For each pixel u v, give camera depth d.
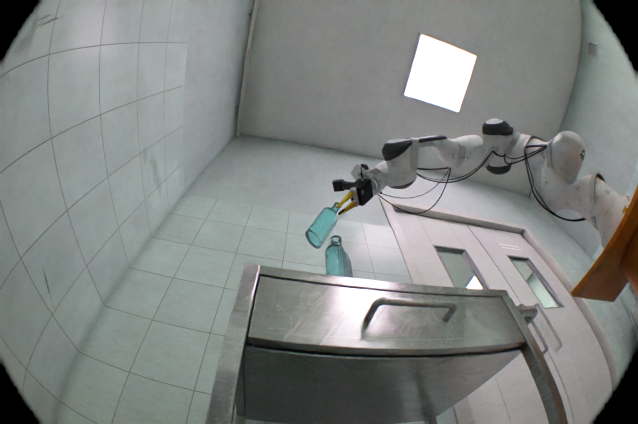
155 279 0.896
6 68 0.188
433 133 2.459
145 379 0.587
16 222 0.346
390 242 1.407
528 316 0.439
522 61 2.000
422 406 0.465
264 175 1.805
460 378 0.392
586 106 1.881
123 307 0.757
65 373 0.472
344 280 0.418
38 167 0.403
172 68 0.945
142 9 0.603
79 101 0.494
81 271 0.609
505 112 2.303
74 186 0.550
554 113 2.250
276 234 1.281
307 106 2.338
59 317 0.495
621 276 0.356
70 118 0.479
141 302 0.797
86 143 0.568
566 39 1.753
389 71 2.162
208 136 1.654
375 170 0.969
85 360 0.553
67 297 0.539
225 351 0.277
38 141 0.385
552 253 1.685
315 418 0.477
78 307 0.589
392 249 1.357
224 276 0.994
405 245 1.402
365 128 2.448
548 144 0.591
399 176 0.942
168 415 0.524
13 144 0.304
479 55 2.025
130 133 0.780
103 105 0.600
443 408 0.492
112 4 0.459
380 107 2.339
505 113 2.308
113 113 0.658
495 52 1.990
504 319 0.393
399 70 2.153
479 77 2.139
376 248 1.339
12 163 0.312
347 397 0.405
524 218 2.177
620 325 0.995
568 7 1.494
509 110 2.288
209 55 1.310
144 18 0.636
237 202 1.462
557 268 1.522
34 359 0.348
